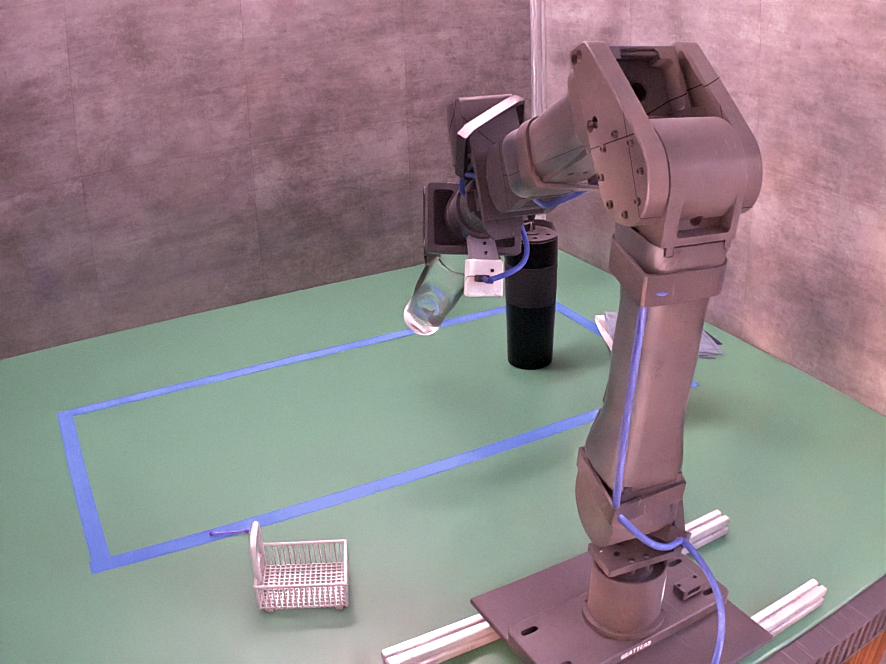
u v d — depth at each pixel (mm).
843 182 981
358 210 1462
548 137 613
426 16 1389
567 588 716
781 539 791
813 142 1010
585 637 645
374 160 1442
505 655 679
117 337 1308
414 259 1548
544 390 1105
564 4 1412
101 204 1246
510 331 1152
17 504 883
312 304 1401
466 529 844
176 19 1198
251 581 775
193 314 1382
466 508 877
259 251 1402
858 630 671
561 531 833
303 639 703
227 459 974
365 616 730
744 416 1018
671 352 542
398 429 1028
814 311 1077
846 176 974
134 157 1246
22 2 1073
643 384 551
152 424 1052
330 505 888
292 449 993
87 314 1294
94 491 912
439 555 807
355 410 1074
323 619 727
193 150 1288
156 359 1228
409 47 1396
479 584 766
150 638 698
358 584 771
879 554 749
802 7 962
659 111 537
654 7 1214
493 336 1262
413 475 936
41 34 1106
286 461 969
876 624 692
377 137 1430
